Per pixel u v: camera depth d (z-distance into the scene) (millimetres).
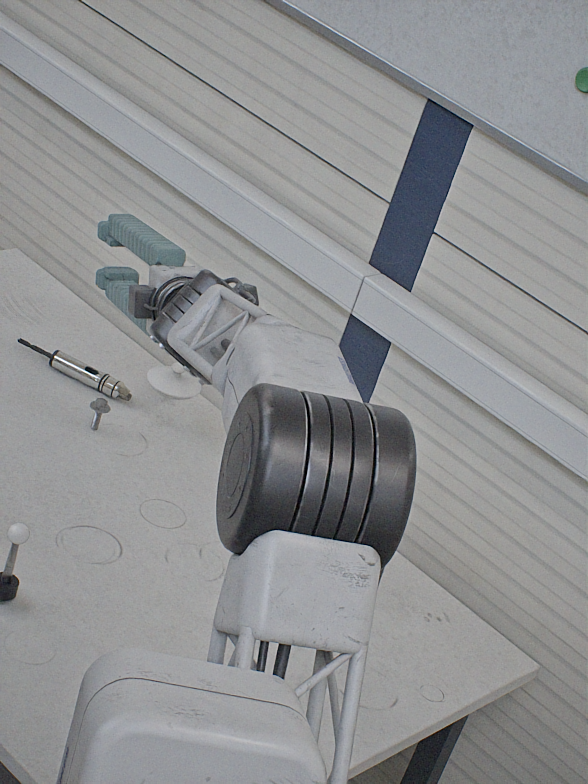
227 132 2363
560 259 2030
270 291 2361
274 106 2294
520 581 2158
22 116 2654
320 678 1173
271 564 1164
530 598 2151
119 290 2028
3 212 2730
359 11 2153
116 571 2010
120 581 1996
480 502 2179
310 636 1167
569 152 1981
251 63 2309
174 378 2294
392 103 2158
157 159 2409
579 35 1944
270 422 1167
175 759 662
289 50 2259
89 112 2488
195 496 2201
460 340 2110
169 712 667
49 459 2172
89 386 2359
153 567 2040
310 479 1163
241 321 1616
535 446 2103
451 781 2299
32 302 2518
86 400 2325
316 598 1171
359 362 2274
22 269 2599
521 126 2019
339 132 2226
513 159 2049
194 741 662
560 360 2056
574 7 1942
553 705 2157
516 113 2021
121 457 2228
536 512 2122
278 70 2278
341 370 1320
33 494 2095
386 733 1903
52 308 2521
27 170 2671
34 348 2377
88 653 1866
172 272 1798
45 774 1686
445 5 2062
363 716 1917
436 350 2131
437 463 2214
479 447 2163
